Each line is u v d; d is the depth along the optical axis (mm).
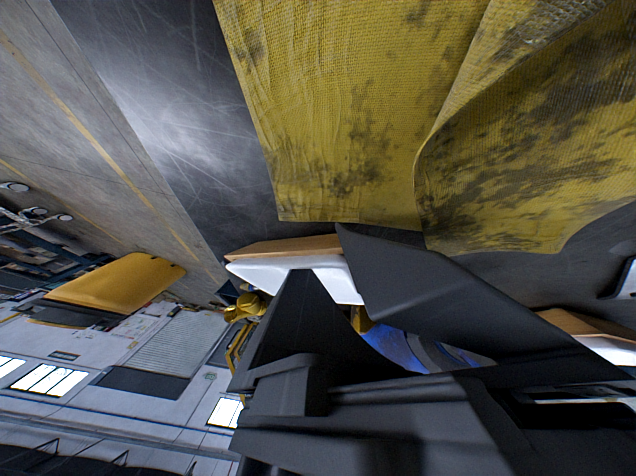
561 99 50
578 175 63
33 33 606
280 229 136
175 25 53
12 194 1630
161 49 58
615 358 156
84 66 663
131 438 3830
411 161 74
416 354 127
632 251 95
